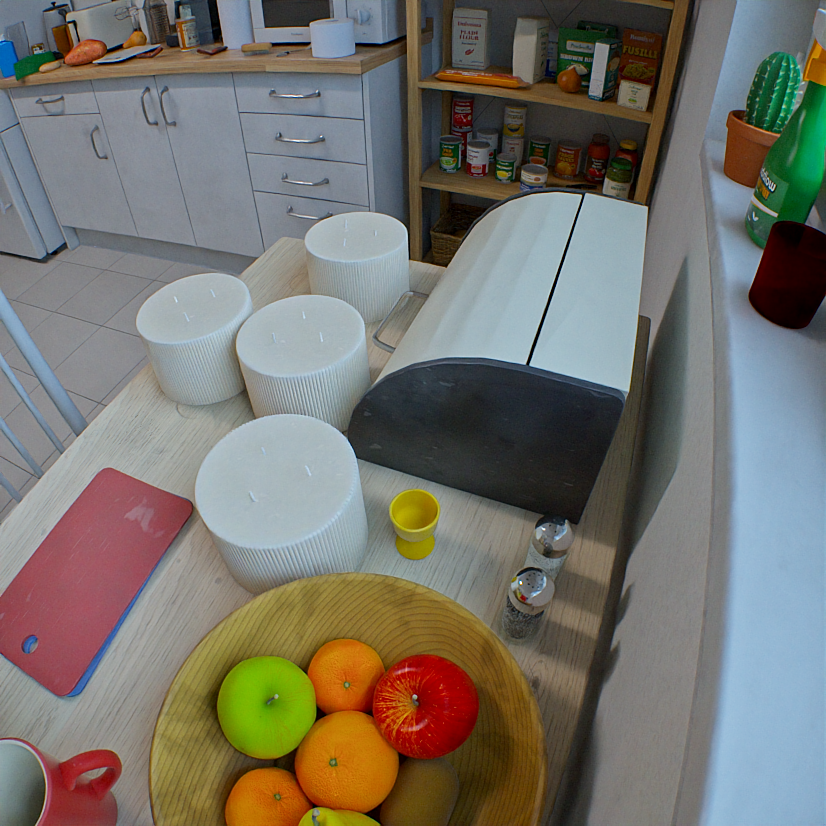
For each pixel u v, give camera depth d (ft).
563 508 1.760
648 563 1.441
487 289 1.763
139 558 1.689
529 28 4.493
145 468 1.975
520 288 1.716
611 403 1.383
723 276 1.438
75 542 1.721
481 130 5.887
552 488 1.710
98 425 2.126
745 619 0.769
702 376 1.411
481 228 2.284
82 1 6.446
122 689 1.419
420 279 2.787
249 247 6.557
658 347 2.461
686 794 0.652
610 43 4.127
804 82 1.738
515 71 4.866
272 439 1.643
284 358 1.892
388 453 1.903
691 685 0.807
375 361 2.362
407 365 1.644
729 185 1.897
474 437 1.678
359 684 1.281
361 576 1.401
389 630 1.433
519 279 1.754
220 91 5.102
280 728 1.116
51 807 0.893
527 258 1.846
